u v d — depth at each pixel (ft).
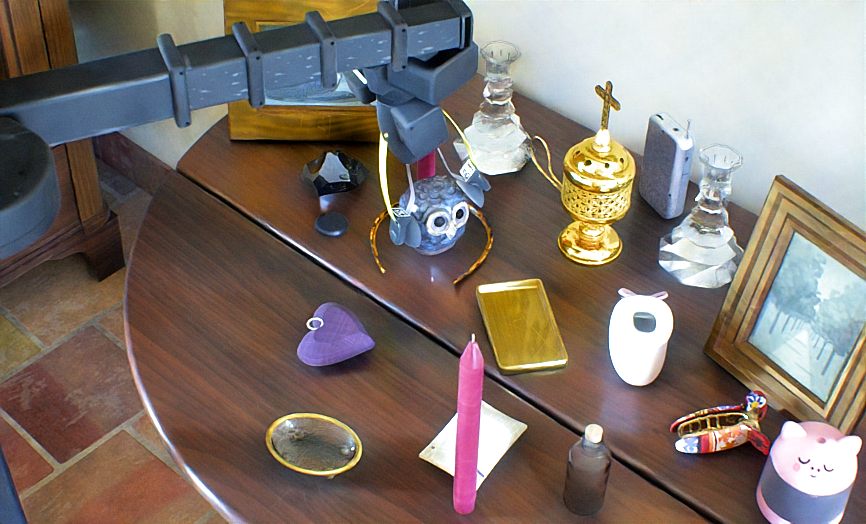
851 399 3.903
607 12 5.150
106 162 9.043
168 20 7.567
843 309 3.900
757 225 4.072
